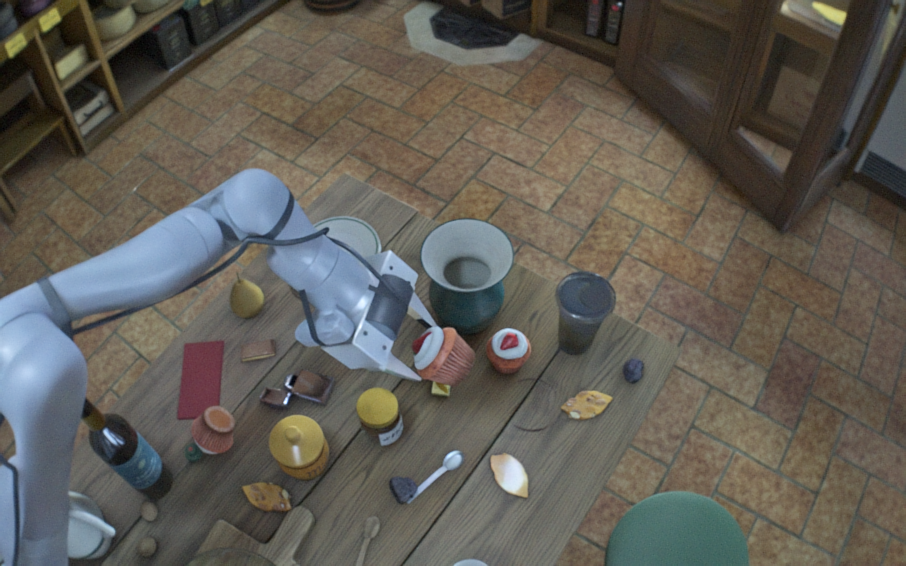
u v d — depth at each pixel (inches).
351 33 123.58
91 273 22.77
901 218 96.80
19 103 104.98
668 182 100.43
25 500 20.91
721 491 72.31
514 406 46.77
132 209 98.38
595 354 49.07
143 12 105.30
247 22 124.16
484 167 102.05
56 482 21.70
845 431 75.71
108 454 36.05
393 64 117.35
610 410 46.44
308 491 43.19
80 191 101.11
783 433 76.17
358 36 122.90
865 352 82.42
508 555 40.61
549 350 49.33
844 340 83.60
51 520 22.39
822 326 85.02
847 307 86.74
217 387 47.44
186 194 99.88
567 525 41.69
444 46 120.42
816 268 90.81
